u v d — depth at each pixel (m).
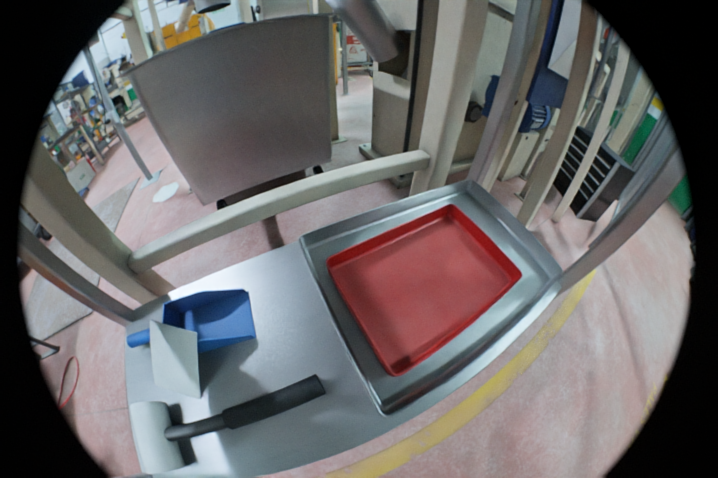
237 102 0.487
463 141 0.898
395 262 0.360
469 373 0.254
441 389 0.244
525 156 0.884
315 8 0.587
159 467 0.113
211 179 0.630
